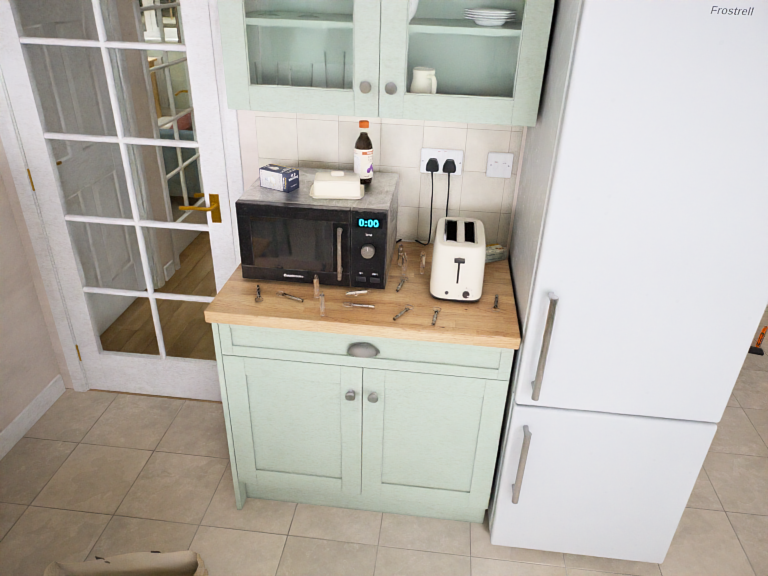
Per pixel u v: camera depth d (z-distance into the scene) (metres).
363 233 1.784
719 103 1.301
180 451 2.480
